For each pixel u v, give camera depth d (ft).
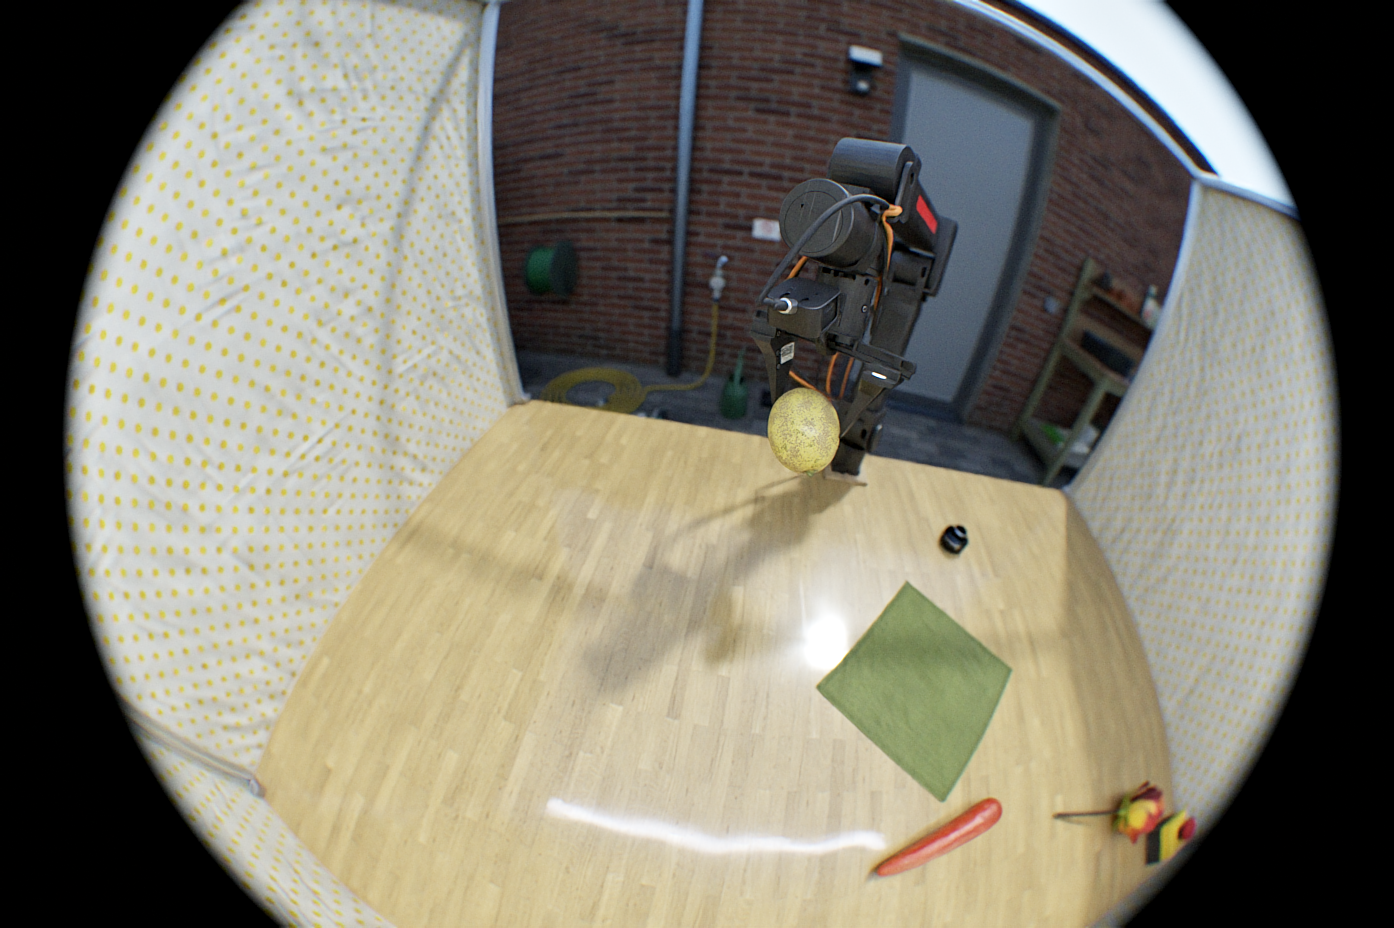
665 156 5.416
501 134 5.300
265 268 0.574
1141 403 1.360
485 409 2.181
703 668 1.208
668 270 6.812
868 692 1.120
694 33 3.641
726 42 3.864
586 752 0.916
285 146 0.421
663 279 6.944
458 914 0.311
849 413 1.080
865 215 0.732
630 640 1.274
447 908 0.314
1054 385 6.125
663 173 5.636
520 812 0.700
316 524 0.991
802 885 0.565
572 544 1.604
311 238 0.730
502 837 0.610
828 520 1.830
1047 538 1.721
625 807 0.782
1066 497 2.046
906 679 1.147
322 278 0.849
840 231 0.710
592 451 2.134
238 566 0.571
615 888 0.546
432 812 0.596
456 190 1.404
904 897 0.453
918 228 1.056
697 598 1.447
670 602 1.423
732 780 0.881
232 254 0.412
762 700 1.116
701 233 6.254
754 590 1.492
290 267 0.683
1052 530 1.775
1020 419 6.740
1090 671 0.971
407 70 0.720
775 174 5.313
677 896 0.543
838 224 0.707
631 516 1.771
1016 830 0.521
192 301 0.305
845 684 1.153
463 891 0.396
